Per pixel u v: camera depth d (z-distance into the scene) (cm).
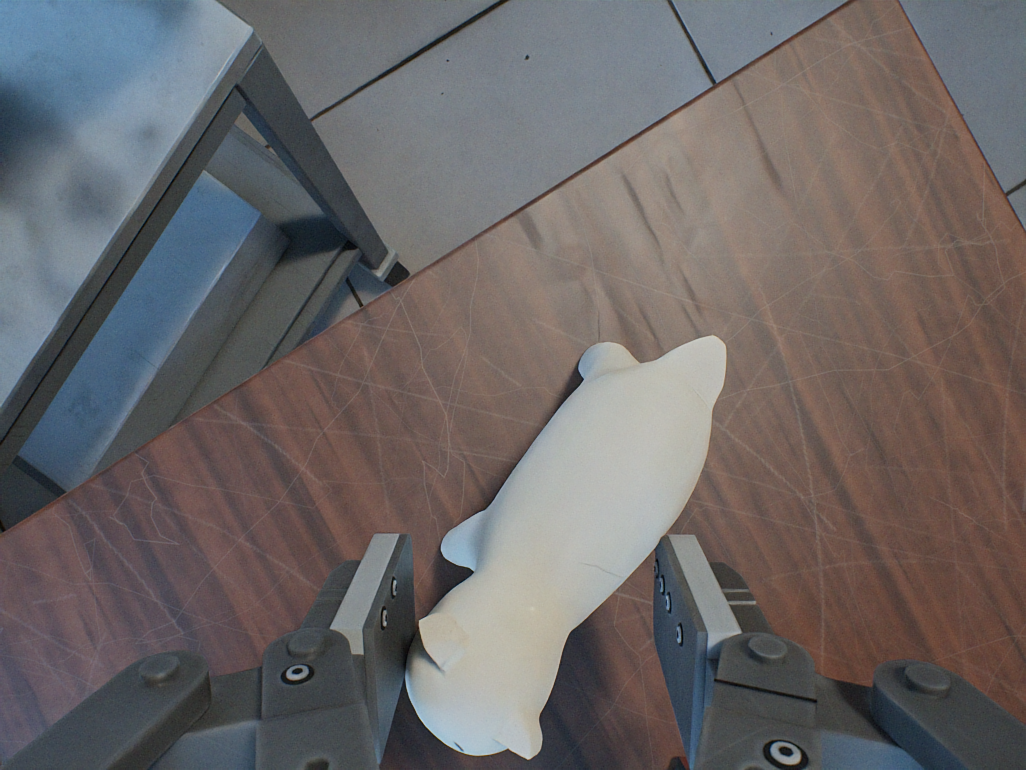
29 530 19.6
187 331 63.2
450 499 19.8
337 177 57.5
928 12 95.7
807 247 19.9
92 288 36.6
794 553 19.9
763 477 19.9
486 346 19.8
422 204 94.9
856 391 19.9
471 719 12.2
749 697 9.4
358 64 94.9
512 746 12.3
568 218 19.9
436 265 19.8
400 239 94.8
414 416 19.8
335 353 19.8
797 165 19.9
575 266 19.9
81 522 19.7
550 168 95.1
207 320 65.6
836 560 19.9
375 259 82.2
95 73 35.9
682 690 12.1
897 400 19.9
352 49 94.9
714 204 19.9
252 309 72.6
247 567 19.7
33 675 19.6
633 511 13.4
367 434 19.8
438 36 95.0
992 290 20.0
